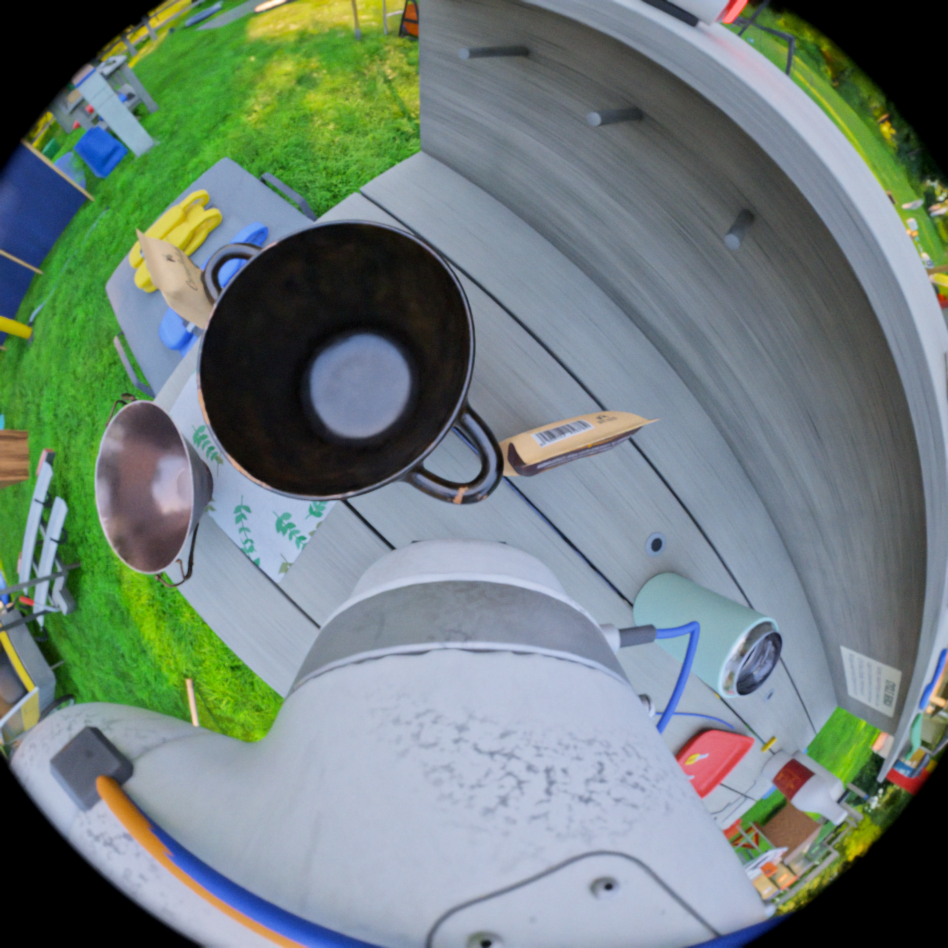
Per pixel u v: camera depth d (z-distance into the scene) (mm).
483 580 67
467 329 191
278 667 311
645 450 345
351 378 307
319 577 317
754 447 312
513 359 333
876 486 168
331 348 300
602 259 298
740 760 346
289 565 313
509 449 197
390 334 301
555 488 336
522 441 182
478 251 329
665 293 270
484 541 117
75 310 950
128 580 1035
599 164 201
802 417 222
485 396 330
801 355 185
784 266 148
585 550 339
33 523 796
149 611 1026
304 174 1079
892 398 119
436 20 123
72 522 987
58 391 979
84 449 997
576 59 119
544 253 335
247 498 309
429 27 133
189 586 301
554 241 328
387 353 309
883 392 125
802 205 102
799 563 350
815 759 1512
